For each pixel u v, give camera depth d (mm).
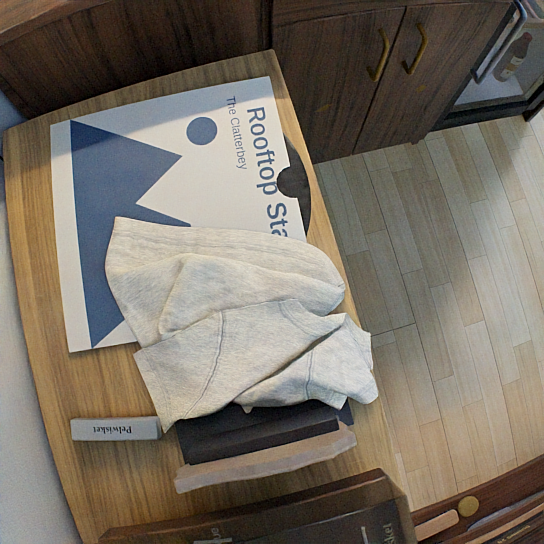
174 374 550
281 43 717
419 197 1357
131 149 613
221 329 556
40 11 487
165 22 623
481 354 1272
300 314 556
